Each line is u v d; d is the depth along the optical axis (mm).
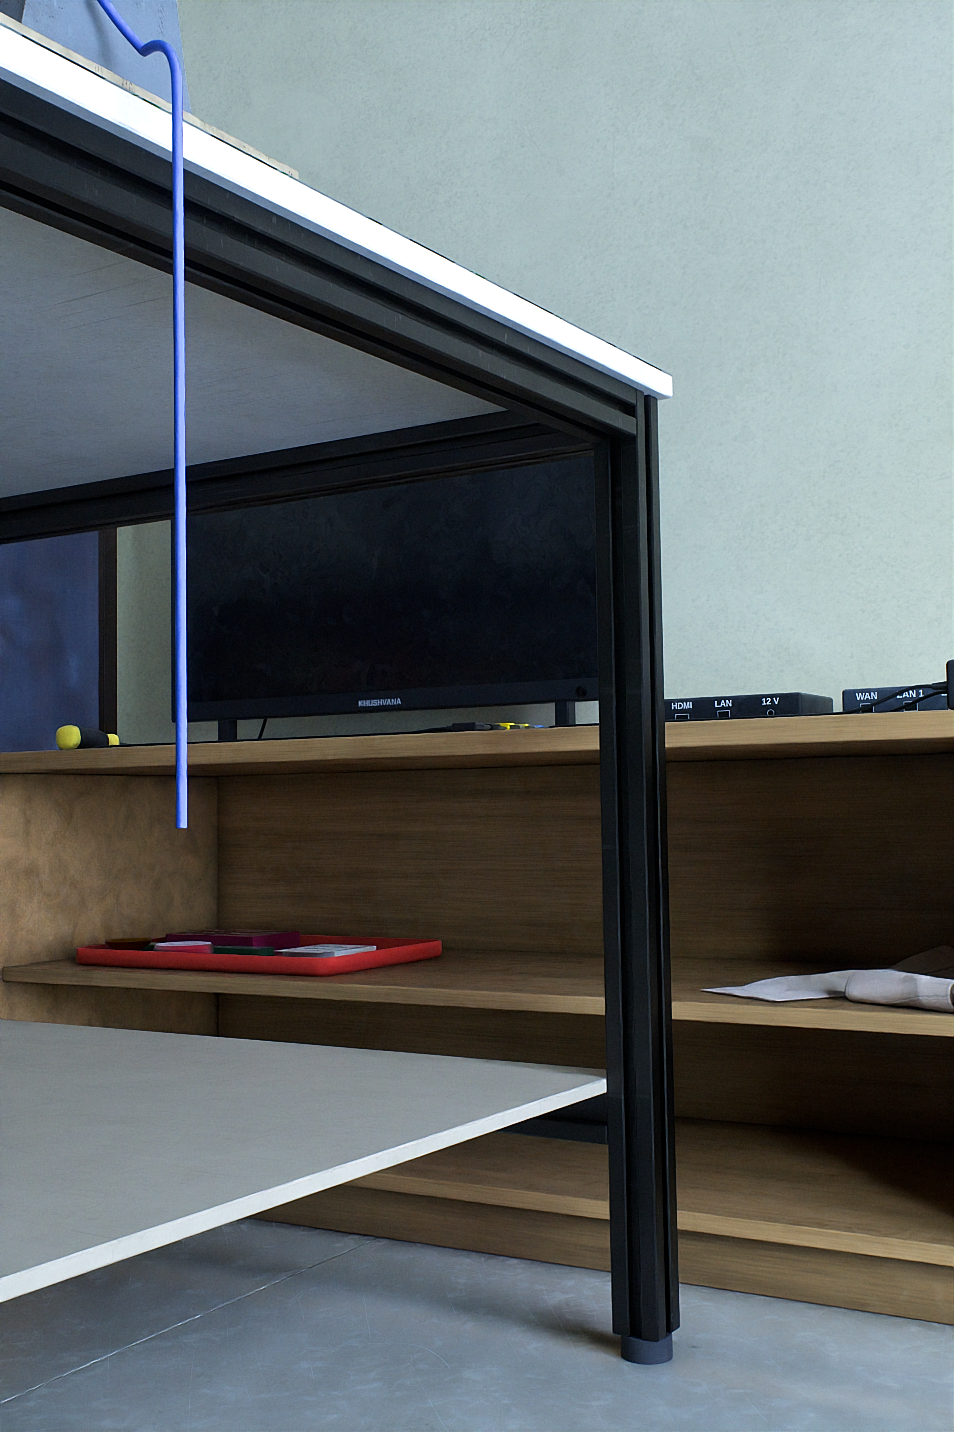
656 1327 1324
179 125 823
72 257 1036
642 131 2099
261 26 2441
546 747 1599
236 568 2223
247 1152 1089
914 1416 1213
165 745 1859
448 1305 1494
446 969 1875
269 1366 1340
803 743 1474
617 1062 1354
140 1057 1523
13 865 2029
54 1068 1467
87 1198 968
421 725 2233
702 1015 1521
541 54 2184
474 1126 1181
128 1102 1286
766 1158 1744
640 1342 1332
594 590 1934
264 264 950
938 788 1834
